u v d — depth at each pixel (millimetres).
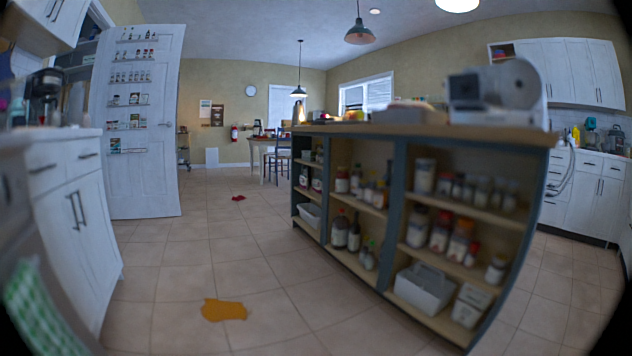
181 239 1514
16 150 115
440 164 846
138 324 567
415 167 872
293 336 735
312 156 1715
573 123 1094
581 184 806
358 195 1184
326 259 1424
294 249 1558
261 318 836
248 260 1360
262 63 5279
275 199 2797
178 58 1770
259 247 1556
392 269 906
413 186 881
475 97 523
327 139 1332
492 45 1827
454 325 568
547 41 1067
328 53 4658
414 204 903
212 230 1764
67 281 295
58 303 141
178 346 542
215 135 4994
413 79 3472
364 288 1087
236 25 3114
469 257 591
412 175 868
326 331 769
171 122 1833
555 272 635
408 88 3602
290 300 991
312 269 1299
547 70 1193
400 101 880
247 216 2167
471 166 708
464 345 443
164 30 1621
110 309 561
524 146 390
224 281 1094
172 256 1246
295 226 1960
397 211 848
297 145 1878
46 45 341
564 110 1202
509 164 555
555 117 1347
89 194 632
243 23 3070
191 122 4684
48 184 318
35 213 221
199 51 4096
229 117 5097
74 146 511
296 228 1941
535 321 398
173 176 1902
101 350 203
